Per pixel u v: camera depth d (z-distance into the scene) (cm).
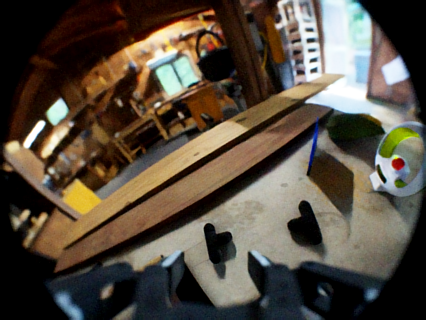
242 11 31.8
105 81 231.7
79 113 219.6
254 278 6.8
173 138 324.8
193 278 13.7
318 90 40.3
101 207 36.5
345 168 16.6
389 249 6.0
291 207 17.1
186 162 35.2
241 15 32.7
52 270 51.4
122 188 40.1
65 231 75.0
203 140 41.4
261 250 14.5
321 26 128.5
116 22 138.0
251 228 17.5
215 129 44.3
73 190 110.1
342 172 16.5
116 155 317.3
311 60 189.8
